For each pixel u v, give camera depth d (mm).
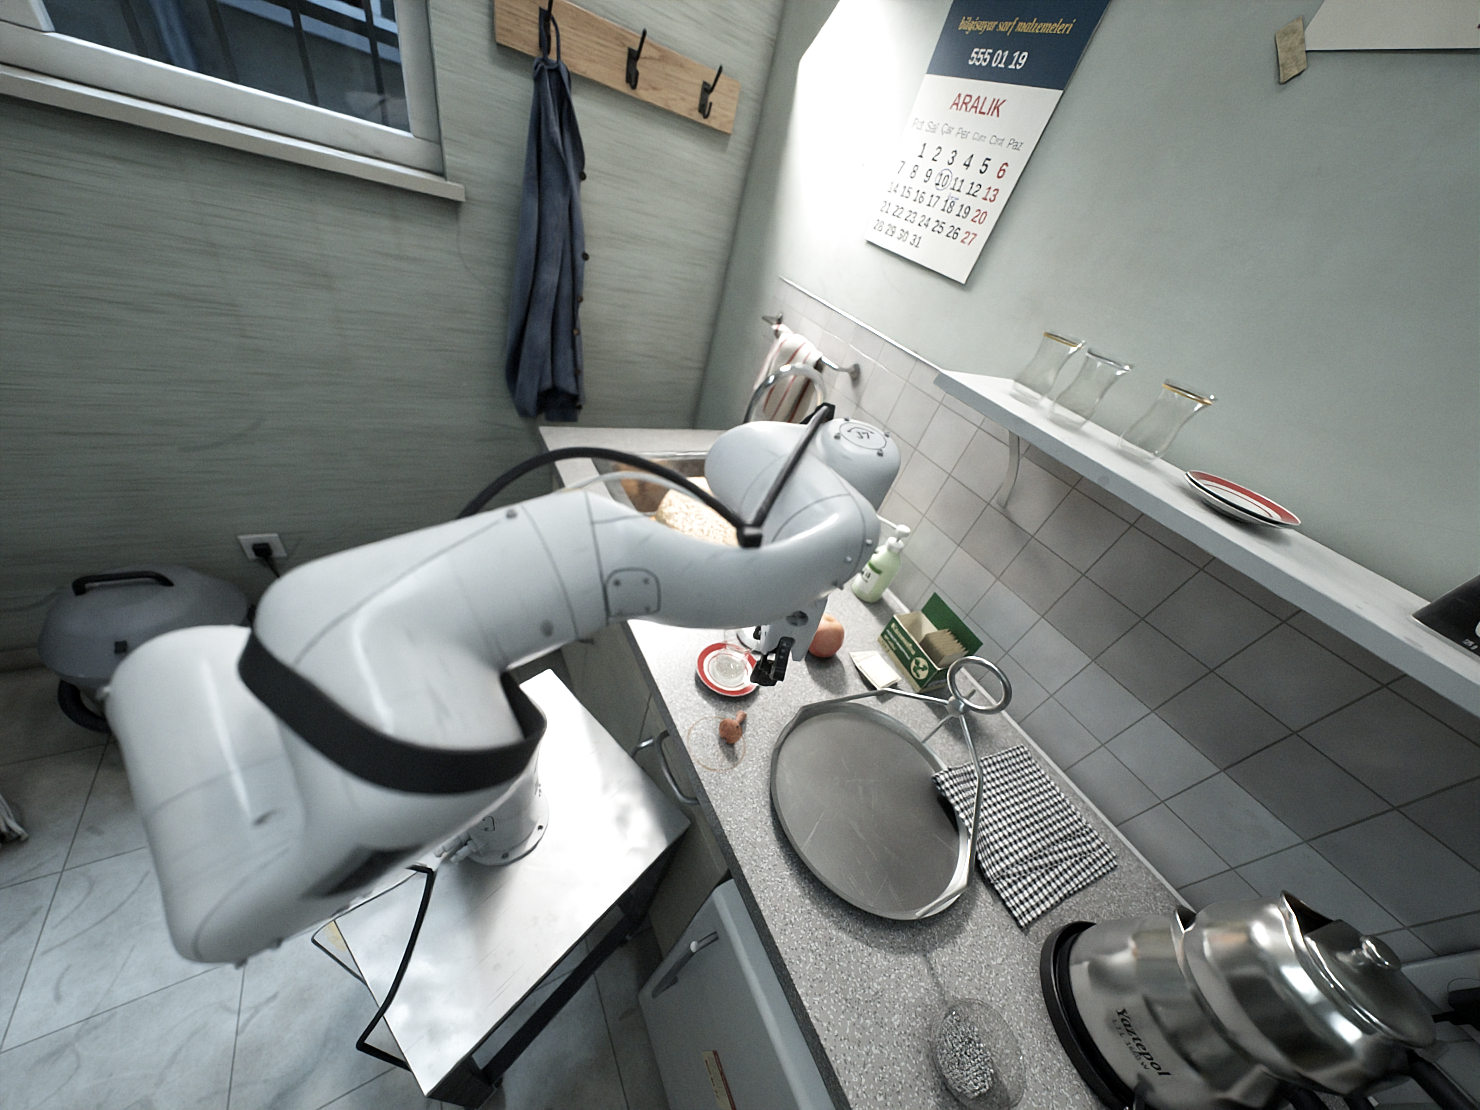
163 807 220
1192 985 465
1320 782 583
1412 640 405
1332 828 581
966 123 825
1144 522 693
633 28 1055
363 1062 980
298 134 978
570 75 1058
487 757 199
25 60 797
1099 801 797
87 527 1196
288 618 197
